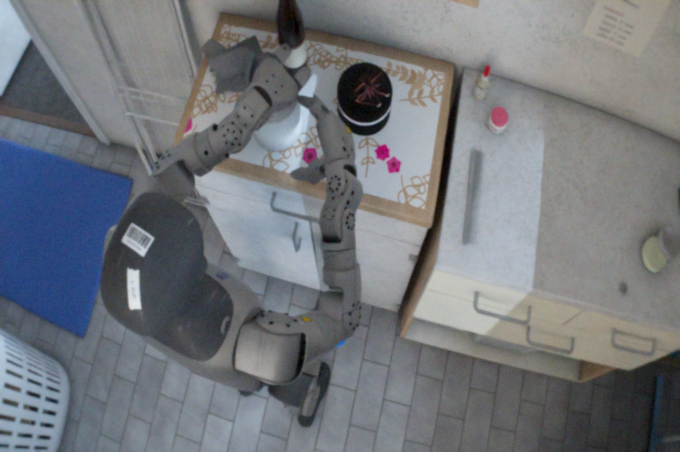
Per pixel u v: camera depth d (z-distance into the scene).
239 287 0.751
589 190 1.047
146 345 1.828
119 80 1.514
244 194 1.235
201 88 1.144
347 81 1.044
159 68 1.507
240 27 1.196
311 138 1.096
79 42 1.477
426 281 1.170
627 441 1.659
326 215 0.859
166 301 0.548
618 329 1.042
